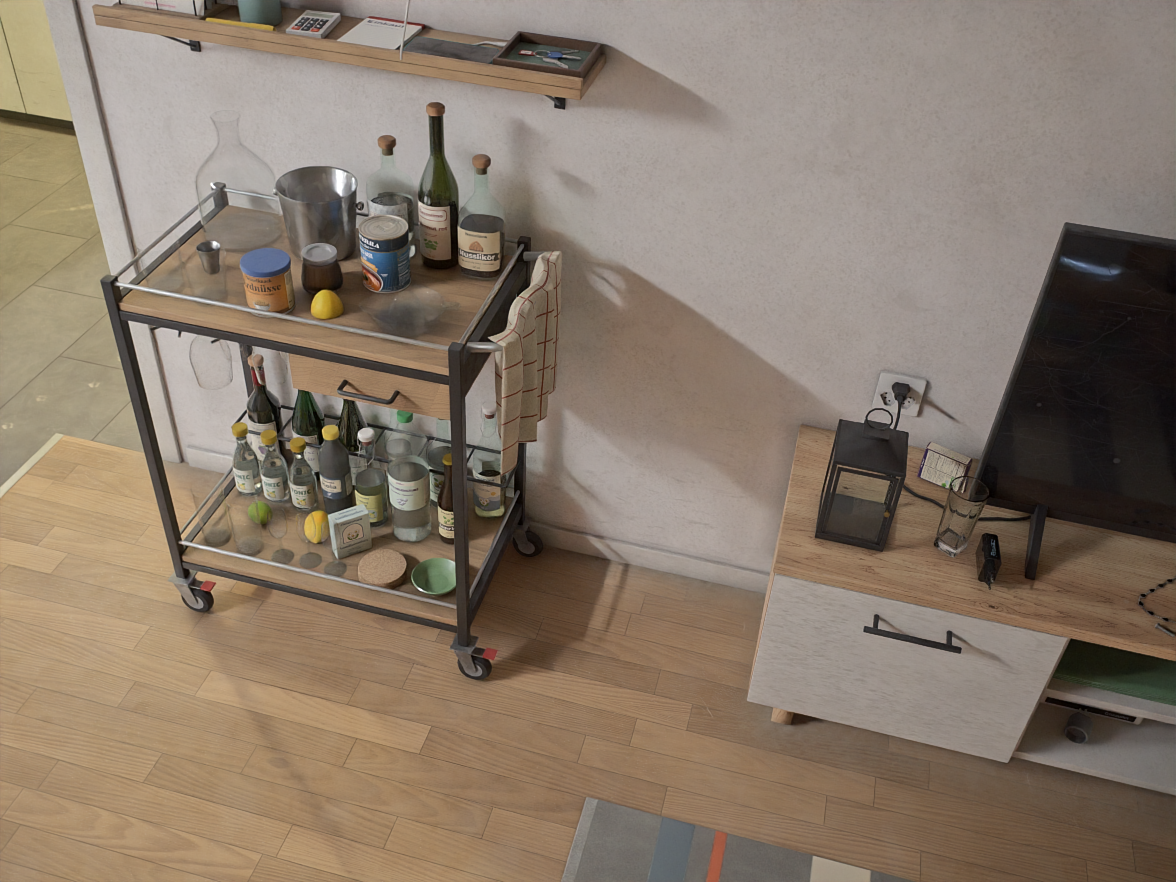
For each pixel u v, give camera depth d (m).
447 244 2.091
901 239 2.011
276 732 2.248
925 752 2.296
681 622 2.533
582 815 2.135
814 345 2.189
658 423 2.403
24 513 2.688
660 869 2.058
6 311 3.340
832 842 2.125
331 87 2.114
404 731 2.266
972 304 2.052
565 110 2.023
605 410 2.418
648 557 2.636
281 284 1.942
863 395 2.230
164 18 1.923
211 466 2.830
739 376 2.277
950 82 1.826
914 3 1.767
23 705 2.265
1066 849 2.141
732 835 2.120
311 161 2.224
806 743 2.297
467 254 2.069
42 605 2.470
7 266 3.533
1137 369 1.803
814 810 2.177
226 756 2.199
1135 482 1.931
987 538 1.983
